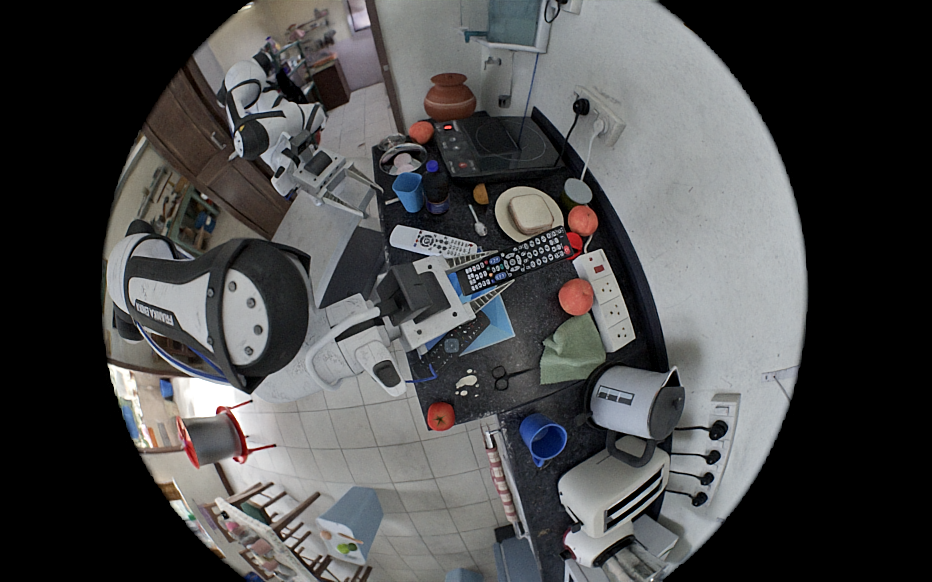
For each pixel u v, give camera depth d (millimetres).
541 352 471
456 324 267
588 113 377
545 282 510
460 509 1022
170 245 102
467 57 722
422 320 244
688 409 280
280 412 1200
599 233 542
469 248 506
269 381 164
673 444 303
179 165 332
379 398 1244
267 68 228
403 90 865
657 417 219
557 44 310
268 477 1010
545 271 517
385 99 2053
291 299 118
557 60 364
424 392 457
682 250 297
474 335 465
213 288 74
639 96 220
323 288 713
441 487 1078
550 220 502
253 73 163
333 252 705
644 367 442
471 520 988
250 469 1005
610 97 300
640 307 468
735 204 119
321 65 1360
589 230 484
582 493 277
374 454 1144
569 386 448
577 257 495
